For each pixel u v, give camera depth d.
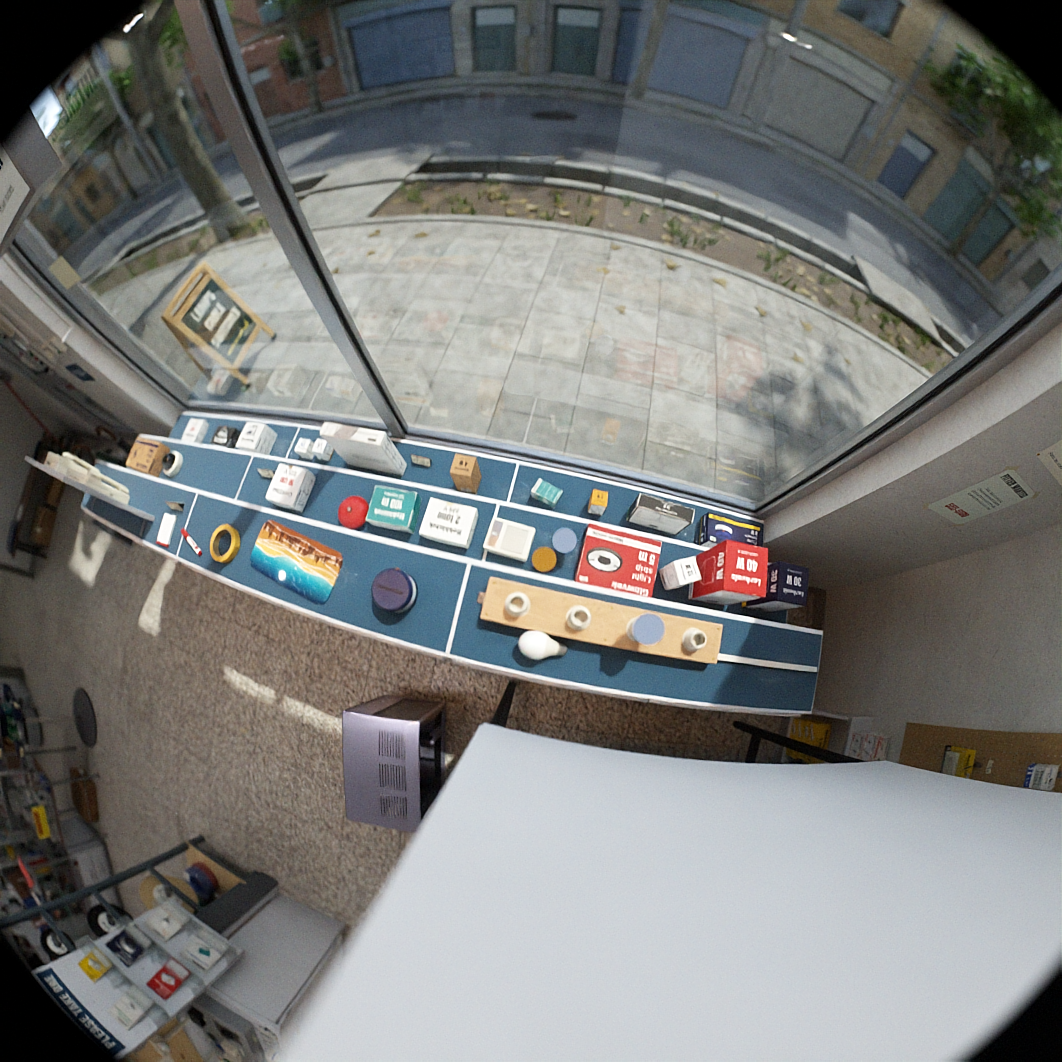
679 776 0.579
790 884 0.214
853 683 1.280
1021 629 0.513
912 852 0.206
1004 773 0.394
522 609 0.758
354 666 1.580
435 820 0.291
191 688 1.473
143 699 1.410
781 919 0.163
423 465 1.291
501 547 1.006
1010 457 0.384
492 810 0.344
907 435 0.613
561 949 0.147
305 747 1.463
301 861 1.285
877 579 1.291
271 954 0.735
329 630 1.613
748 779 0.580
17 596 1.382
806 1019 0.054
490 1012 0.086
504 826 0.313
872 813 0.353
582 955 0.142
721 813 0.410
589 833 0.329
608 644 0.779
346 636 1.611
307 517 1.046
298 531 0.852
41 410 1.281
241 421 1.325
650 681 0.800
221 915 0.752
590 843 0.306
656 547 1.022
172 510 0.850
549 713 1.569
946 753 0.631
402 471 1.266
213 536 0.814
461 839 0.269
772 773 0.624
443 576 0.841
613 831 0.340
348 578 0.830
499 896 0.197
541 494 1.226
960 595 0.812
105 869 0.822
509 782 0.437
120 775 1.225
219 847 1.229
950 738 0.667
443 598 0.829
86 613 1.487
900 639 1.075
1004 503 0.502
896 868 0.187
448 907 0.171
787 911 0.172
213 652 1.538
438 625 0.814
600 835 0.327
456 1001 0.090
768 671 0.809
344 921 1.198
